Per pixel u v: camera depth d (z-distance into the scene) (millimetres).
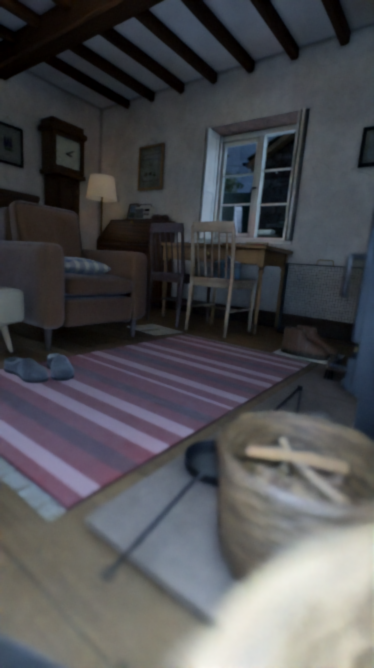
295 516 465
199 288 3837
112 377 1559
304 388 1564
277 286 3290
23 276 1870
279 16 2575
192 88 3587
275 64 3058
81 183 4386
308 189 3013
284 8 2501
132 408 1248
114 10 2369
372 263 834
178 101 3711
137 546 627
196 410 1274
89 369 1645
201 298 3837
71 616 517
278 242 3221
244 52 3007
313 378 1725
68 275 1968
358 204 2794
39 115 3815
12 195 3674
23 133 3716
